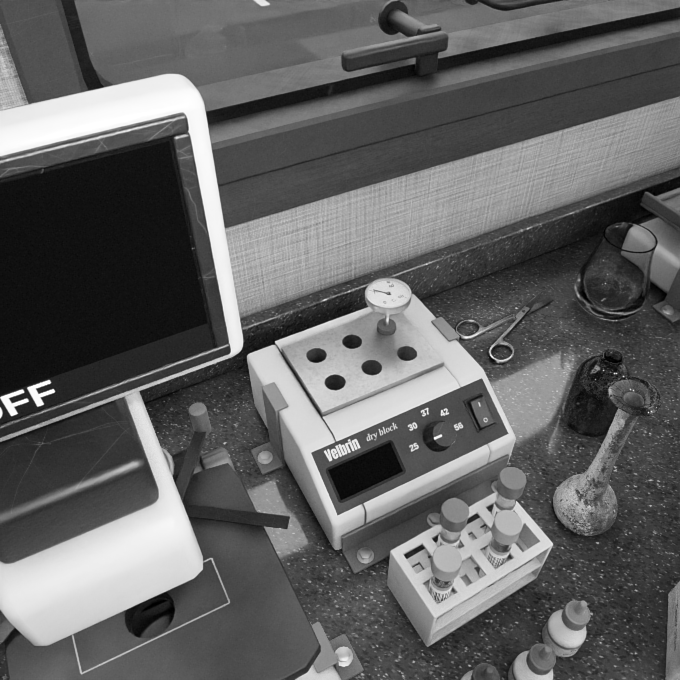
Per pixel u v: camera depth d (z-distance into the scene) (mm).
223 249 195
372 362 593
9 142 146
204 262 190
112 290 181
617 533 562
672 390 678
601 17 714
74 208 160
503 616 512
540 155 748
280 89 582
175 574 234
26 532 200
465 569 511
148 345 201
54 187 154
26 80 434
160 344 203
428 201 709
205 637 316
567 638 469
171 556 225
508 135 694
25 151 146
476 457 563
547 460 618
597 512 540
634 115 782
